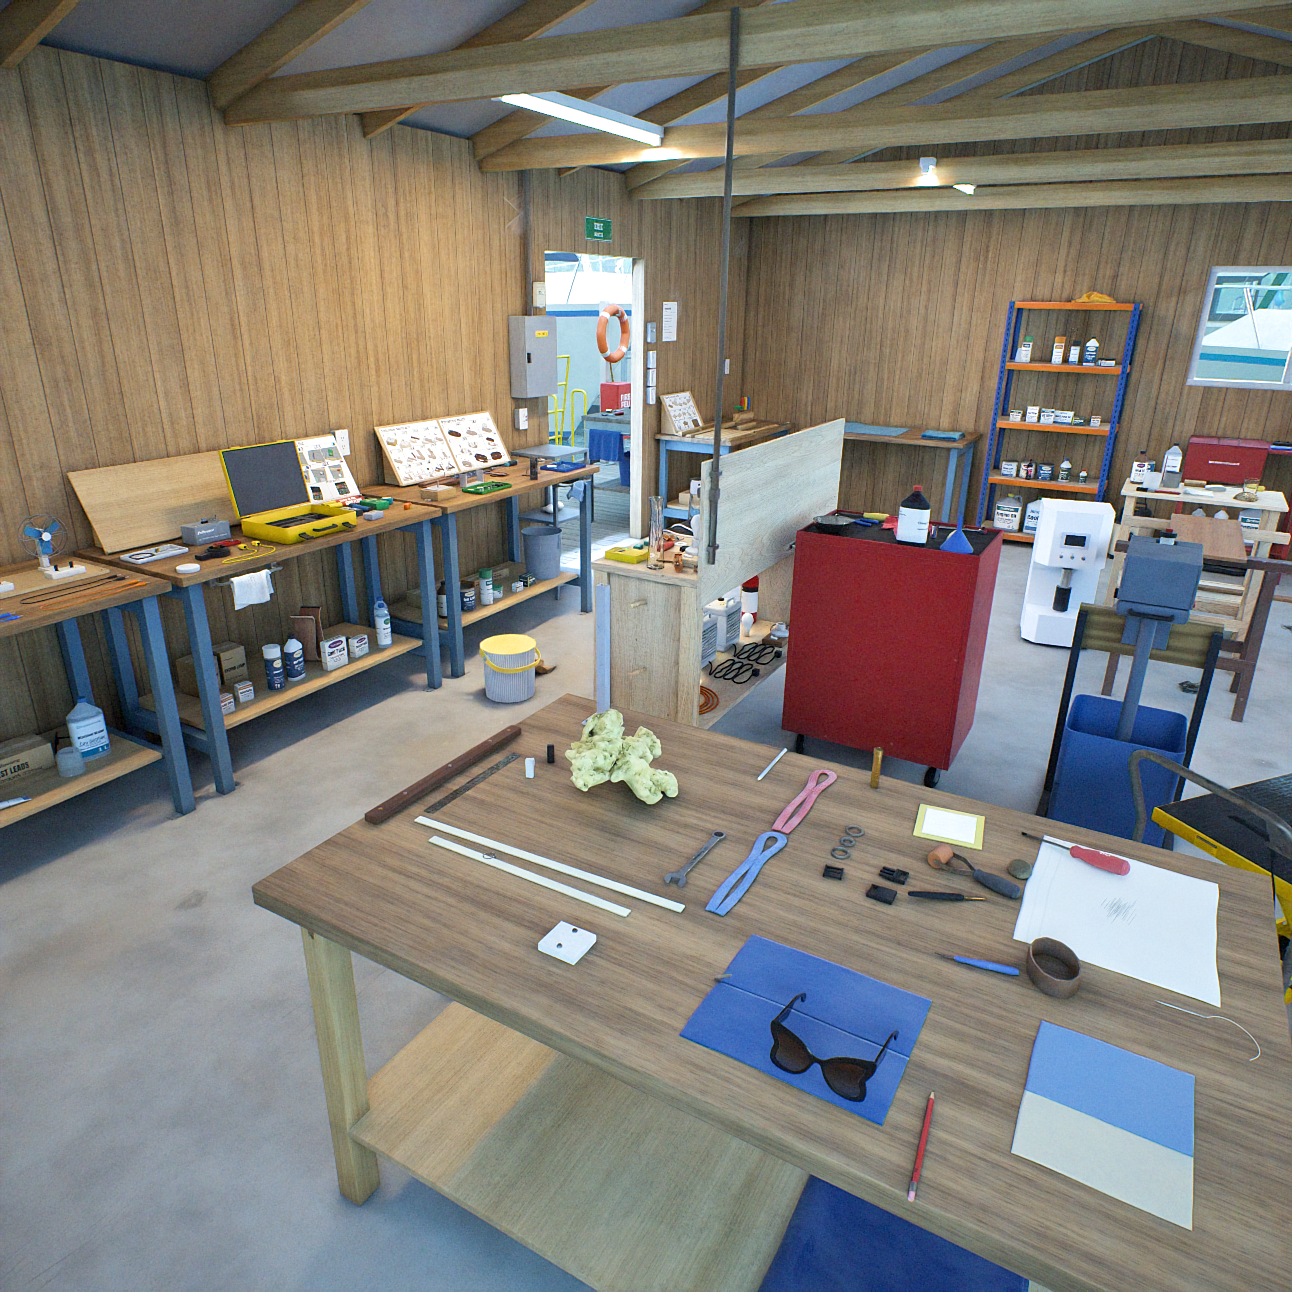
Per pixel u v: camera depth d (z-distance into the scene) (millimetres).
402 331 4615
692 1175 1748
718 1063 1269
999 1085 1240
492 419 5257
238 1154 2024
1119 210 6445
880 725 3541
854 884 1661
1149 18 2089
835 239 7465
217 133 3584
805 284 7697
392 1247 1831
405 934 1514
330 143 4038
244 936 2706
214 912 2808
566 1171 1752
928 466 7647
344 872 1674
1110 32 5775
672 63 2659
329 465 4245
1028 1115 1193
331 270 4172
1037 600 5181
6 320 3075
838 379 7802
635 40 2692
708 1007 1366
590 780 1819
